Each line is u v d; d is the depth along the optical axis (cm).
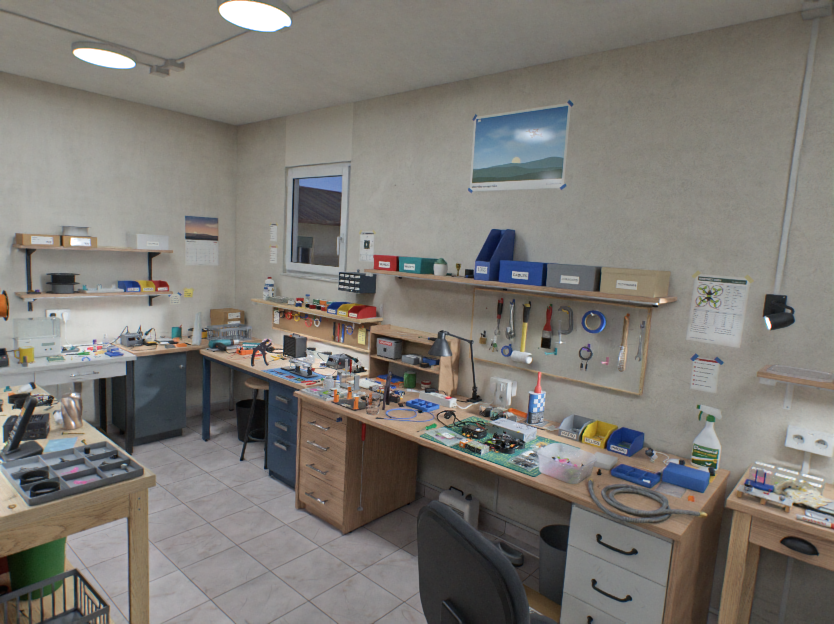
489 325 303.2
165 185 431.6
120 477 159.2
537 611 224.2
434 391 305.7
